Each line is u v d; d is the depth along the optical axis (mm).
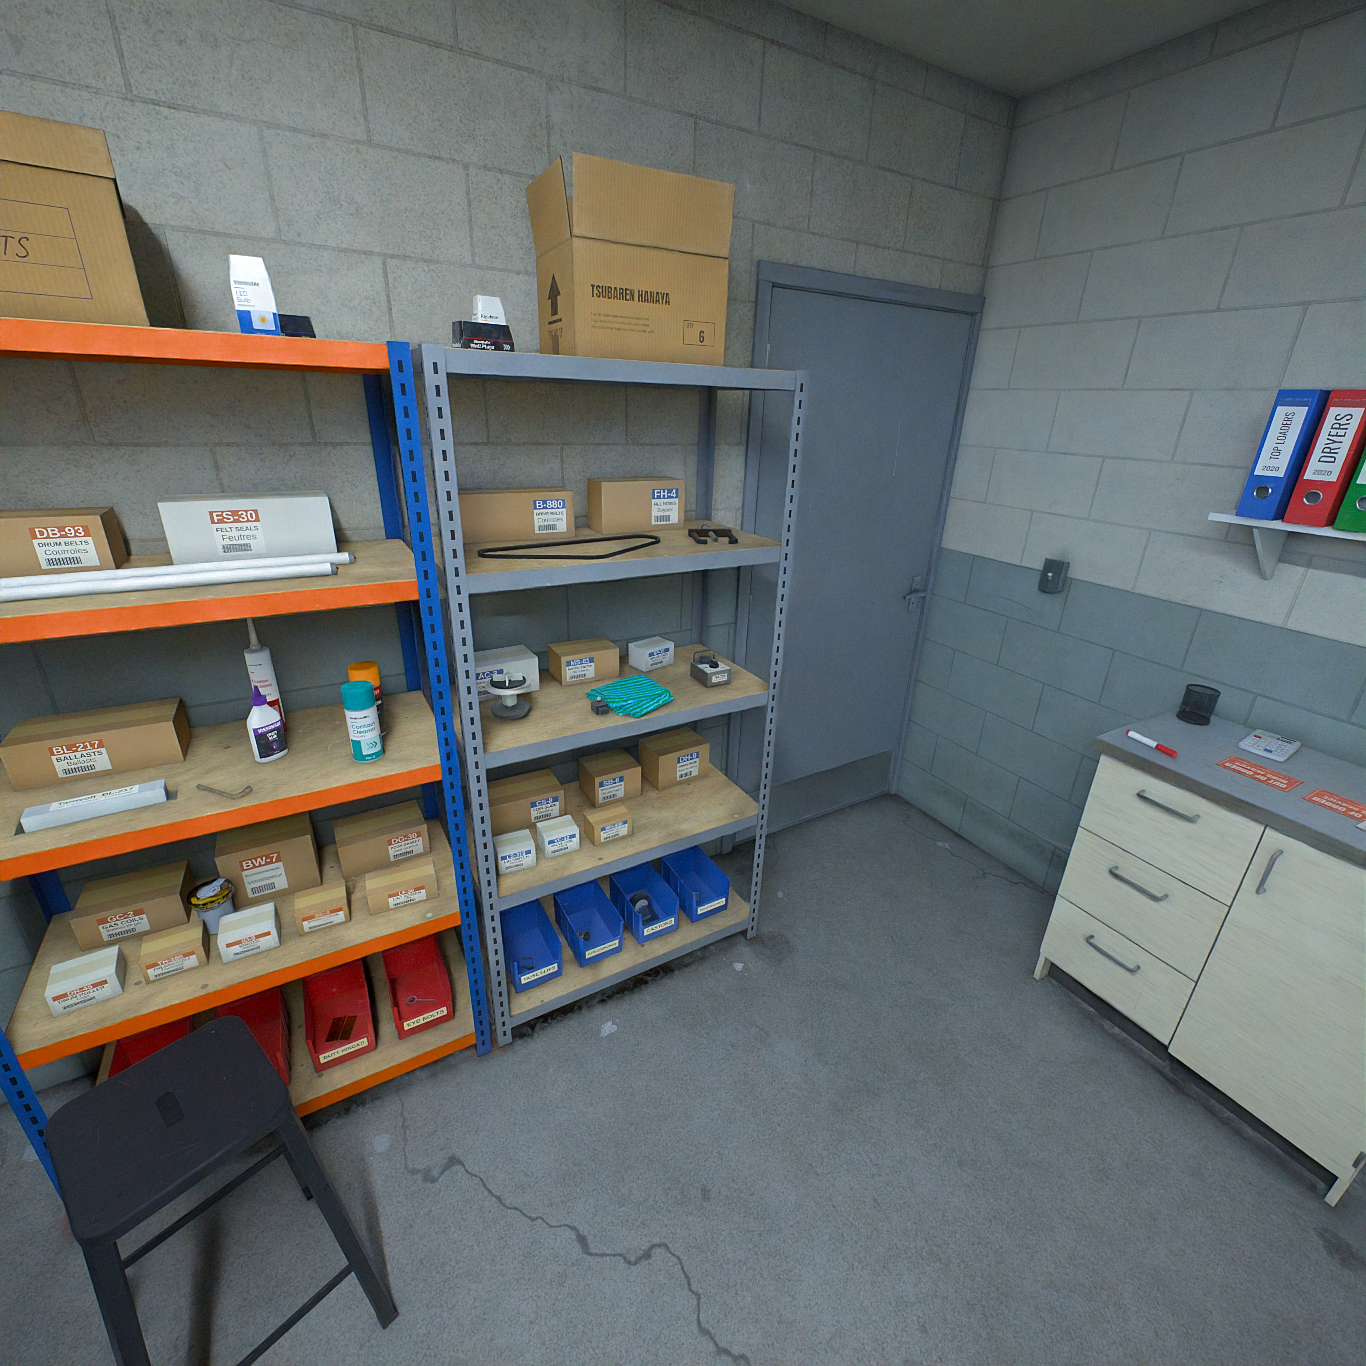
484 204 1533
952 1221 1510
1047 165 2128
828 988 2105
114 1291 921
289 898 1667
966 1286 1398
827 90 1844
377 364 1161
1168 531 2006
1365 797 1567
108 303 1019
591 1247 1441
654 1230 1474
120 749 1389
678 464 2014
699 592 2214
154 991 1398
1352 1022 1458
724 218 1468
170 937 1459
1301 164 1625
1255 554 1832
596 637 2034
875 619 2708
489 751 1539
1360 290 1574
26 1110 1296
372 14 1327
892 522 2563
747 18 1677
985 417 2460
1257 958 1596
